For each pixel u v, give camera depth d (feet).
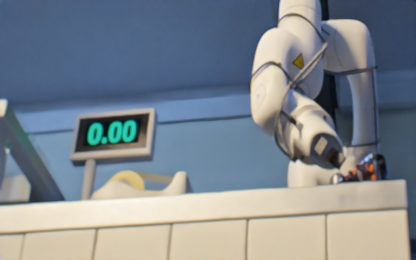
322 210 3.456
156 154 15.488
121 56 16.037
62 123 16.127
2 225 3.674
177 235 3.508
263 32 15.539
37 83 16.479
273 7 15.283
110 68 16.178
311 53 4.550
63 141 15.997
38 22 15.867
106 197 3.838
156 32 15.738
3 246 3.626
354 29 5.007
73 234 3.592
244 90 15.950
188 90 16.170
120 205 3.628
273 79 4.277
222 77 16.046
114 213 3.612
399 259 3.290
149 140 5.780
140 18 15.636
